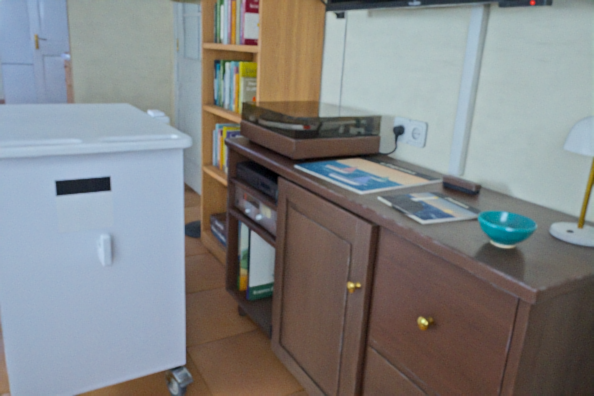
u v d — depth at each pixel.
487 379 0.915
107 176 1.285
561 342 0.909
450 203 1.211
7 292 1.238
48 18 6.373
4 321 1.253
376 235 1.161
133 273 1.395
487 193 1.342
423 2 1.332
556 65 1.208
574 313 0.903
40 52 6.429
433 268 1.010
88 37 3.713
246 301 1.982
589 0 1.127
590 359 0.988
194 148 3.729
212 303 2.192
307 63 2.052
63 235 1.270
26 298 1.265
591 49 1.133
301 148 1.565
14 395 1.317
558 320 0.881
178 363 1.554
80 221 1.281
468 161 1.471
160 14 3.920
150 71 4.001
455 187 1.360
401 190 1.327
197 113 3.592
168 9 3.939
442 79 1.529
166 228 1.409
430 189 1.352
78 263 1.309
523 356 0.856
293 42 1.995
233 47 2.168
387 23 1.723
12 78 7.178
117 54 3.844
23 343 1.292
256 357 1.830
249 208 1.861
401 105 1.700
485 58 1.385
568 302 0.881
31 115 1.490
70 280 1.310
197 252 2.713
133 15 3.825
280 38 1.962
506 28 1.318
